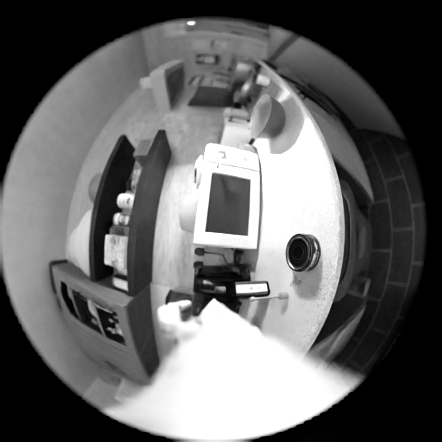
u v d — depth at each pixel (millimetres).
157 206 681
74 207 611
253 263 485
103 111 517
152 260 677
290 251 238
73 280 324
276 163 357
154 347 579
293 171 271
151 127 726
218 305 116
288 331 192
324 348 178
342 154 226
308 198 222
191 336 65
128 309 377
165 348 630
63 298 312
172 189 721
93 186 448
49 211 352
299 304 196
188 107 773
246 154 428
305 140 200
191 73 807
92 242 423
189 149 748
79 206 621
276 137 335
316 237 194
